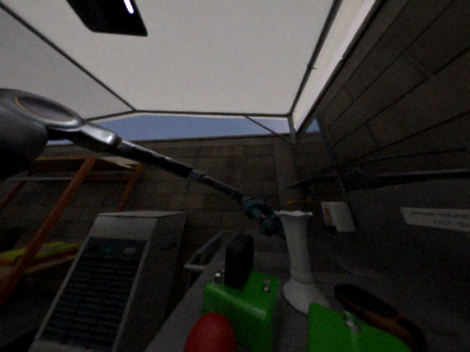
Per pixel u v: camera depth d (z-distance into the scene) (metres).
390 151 0.426
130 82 1.200
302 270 0.216
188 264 0.330
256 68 0.893
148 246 0.622
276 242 0.693
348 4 0.538
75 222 1.156
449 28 0.296
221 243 0.941
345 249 0.407
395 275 0.264
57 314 0.548
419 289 0.226
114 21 0.419
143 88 1.247
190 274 0.381
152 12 0.676
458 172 0.065
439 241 0.201
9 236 0.877
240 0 0.592
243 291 0.178
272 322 0.143
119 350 0.479
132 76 1.124
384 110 0.448
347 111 0.617
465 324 0.171
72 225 1.146
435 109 0.320
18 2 0.742
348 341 0.115
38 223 1.197
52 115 0.294
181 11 0.656
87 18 0.392
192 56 0.872
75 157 0.884
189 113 1.472
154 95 1.322
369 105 0.501
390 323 0.155
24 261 0.610
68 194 0.758
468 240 0.174
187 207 1.096
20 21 0.812
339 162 0.676
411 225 0.237
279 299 0.184
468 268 0.174
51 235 1.127
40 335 0.520
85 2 0.367
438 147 0.316
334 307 0.196
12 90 0.265
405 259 0.246
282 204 1.012
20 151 0.245
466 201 0.175
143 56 0.924
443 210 0.196
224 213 1.035
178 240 0.863
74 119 0.330
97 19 0.402
